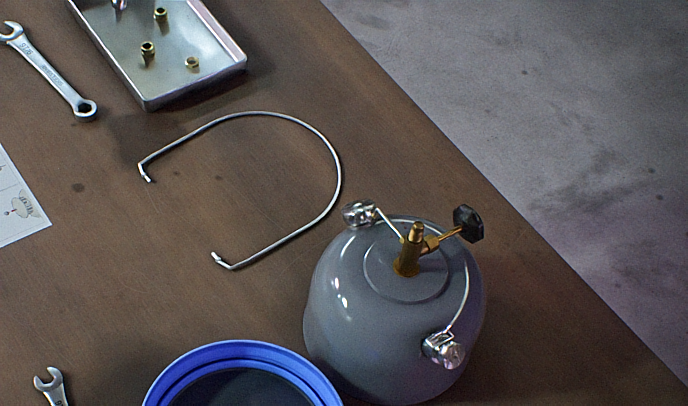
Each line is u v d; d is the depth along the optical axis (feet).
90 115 3.433
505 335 3.045
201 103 3.524
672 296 6.520
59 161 3.356
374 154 3.424
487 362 2.991
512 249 3.223
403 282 2.704
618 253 6.693
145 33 3.690
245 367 2.906
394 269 2.726
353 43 3.715
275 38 3.715
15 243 3.166
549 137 7.239
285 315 3.056
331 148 3.419
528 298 3.122
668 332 6.369
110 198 3.278
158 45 3.659
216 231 3.221
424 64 7.602
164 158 3.377
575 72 7.604
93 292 3.076
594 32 7.847
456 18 7.888
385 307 2.669
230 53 3.646
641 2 8.047
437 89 7.464
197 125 3.467
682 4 8.046
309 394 2.860
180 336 3.001
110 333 2.999
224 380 2.887
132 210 3.255
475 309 2.718
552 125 7.303
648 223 6.840
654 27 7.895
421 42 7.730
